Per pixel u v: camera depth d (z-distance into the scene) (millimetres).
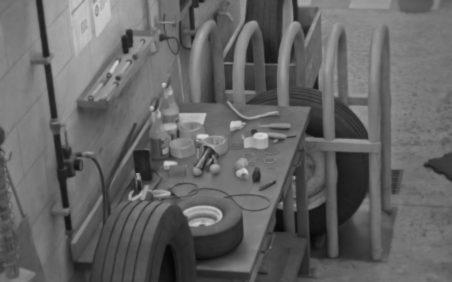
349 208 6778
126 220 4415
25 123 4624
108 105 5122
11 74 4480
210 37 6894
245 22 7190
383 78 6794
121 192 5602
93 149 5374
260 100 6708
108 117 5553
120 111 5717
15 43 4504
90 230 5250
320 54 7886
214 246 5029
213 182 5629
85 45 5221
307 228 6489
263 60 6912
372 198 6537
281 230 6924
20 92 4567
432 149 7779
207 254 5038
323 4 10098
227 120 6189
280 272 6208
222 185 5599
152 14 6148
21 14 4548
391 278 6533
